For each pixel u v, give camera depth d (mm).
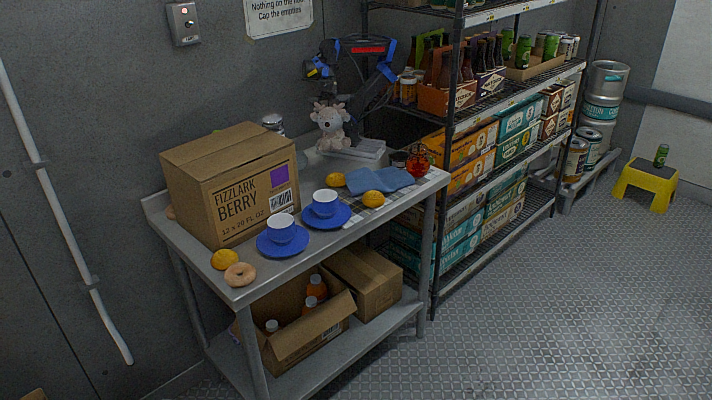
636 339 2076
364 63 1864
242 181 1272
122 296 1558
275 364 1650
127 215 1463
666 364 1952
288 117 1770
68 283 1406
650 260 2532
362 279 1878
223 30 1453
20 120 1118
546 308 2261
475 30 2405
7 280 1273
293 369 1720
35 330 1384
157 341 1734
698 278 2395
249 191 1303
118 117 1329
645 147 3147
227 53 1494
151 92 1370
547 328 2155
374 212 1471
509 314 2237
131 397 1744
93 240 1414
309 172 1699
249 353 1336
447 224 2066
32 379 1433
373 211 1473
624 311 2223
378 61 1721
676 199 3040
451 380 1936
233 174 1242
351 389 1914
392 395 1885
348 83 1920
